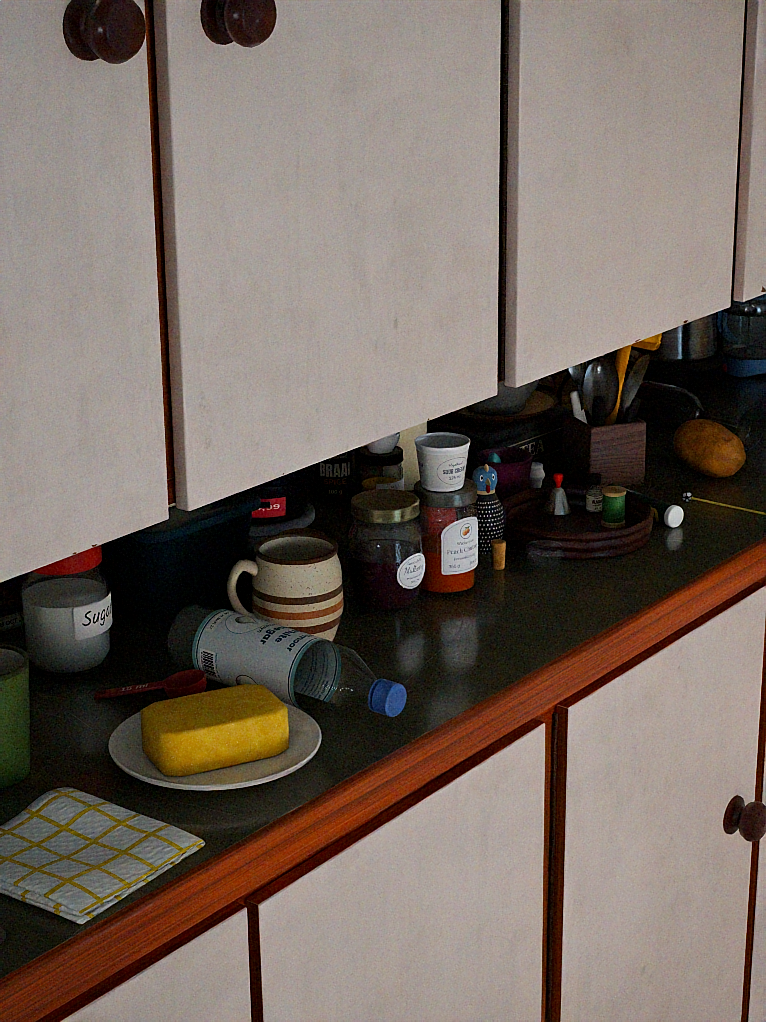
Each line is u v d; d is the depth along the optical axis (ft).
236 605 6.396
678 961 7.751
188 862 5.092
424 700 6.050
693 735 7.456
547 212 6.460
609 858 7.096
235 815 5.338
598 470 7.998
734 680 7.655
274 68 5.250
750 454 8.470
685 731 7.394
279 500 6.969
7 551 4.813
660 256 7.119
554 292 6.590
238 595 6.918
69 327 4.834
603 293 6.848
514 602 6.831
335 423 5.768
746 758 7.892
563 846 6.818
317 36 5.365
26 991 4.597
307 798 5.431
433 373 6.118
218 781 5.477
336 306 5.664
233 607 6.407
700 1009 8.016
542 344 6.593
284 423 5.578
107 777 5.564
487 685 6.154
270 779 5.412
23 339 4.720
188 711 5.596
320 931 5.710
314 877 5.633
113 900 4.888
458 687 6.142
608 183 6.732
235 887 5.165
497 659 6.351
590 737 6.800
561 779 6.743
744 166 7.563
